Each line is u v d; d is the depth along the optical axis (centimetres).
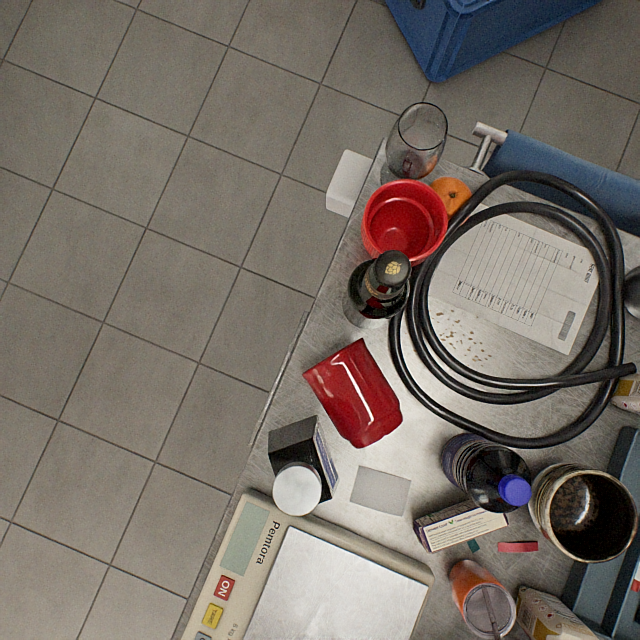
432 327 61.2
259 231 155.2
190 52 160.0
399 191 55.9
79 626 145.9
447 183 59.0
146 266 154.4
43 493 148.9
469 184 63.8
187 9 161.2
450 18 133.9
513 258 62.9
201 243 155.0
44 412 150.9
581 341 62.1
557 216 62.3
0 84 159.4
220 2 161.4
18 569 147.2
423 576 56.5
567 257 62.9
